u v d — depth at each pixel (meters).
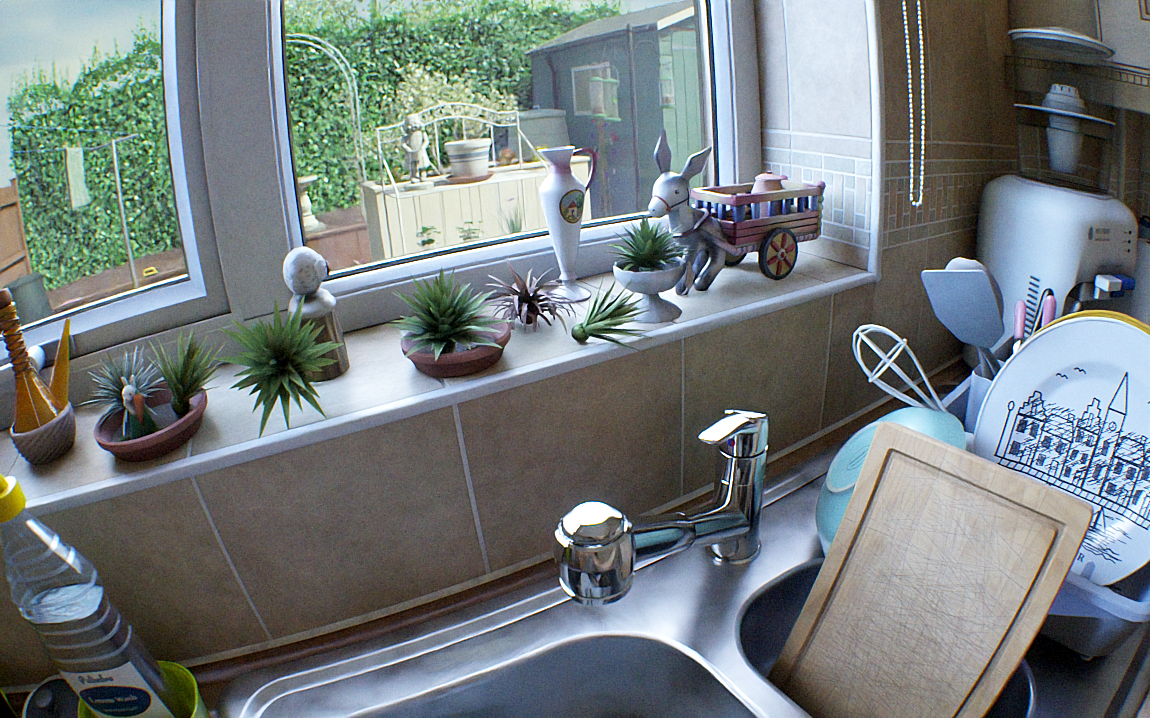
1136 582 0.366
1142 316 0.739
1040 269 0.643
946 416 0.486
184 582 0.389
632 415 0.567
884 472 0.435
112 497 0.342
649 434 0.585
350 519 0.454
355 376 0.505
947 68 0.680
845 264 0.751
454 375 0.491
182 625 0.395
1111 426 0.385
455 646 0.464
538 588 0.520
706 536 0.459
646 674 0.480
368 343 0.577
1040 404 0.448
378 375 0.505
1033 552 0.324
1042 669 0.341
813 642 0.452
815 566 0.530
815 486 0.641
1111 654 0.320
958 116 0.721
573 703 0.490
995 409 0.479
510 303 0.621
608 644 0.475
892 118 0.640
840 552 0.451
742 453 0.498
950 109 0.705
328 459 0.431
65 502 0.317
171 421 0.413
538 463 0.530
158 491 0.364
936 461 0.399
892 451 0.432
